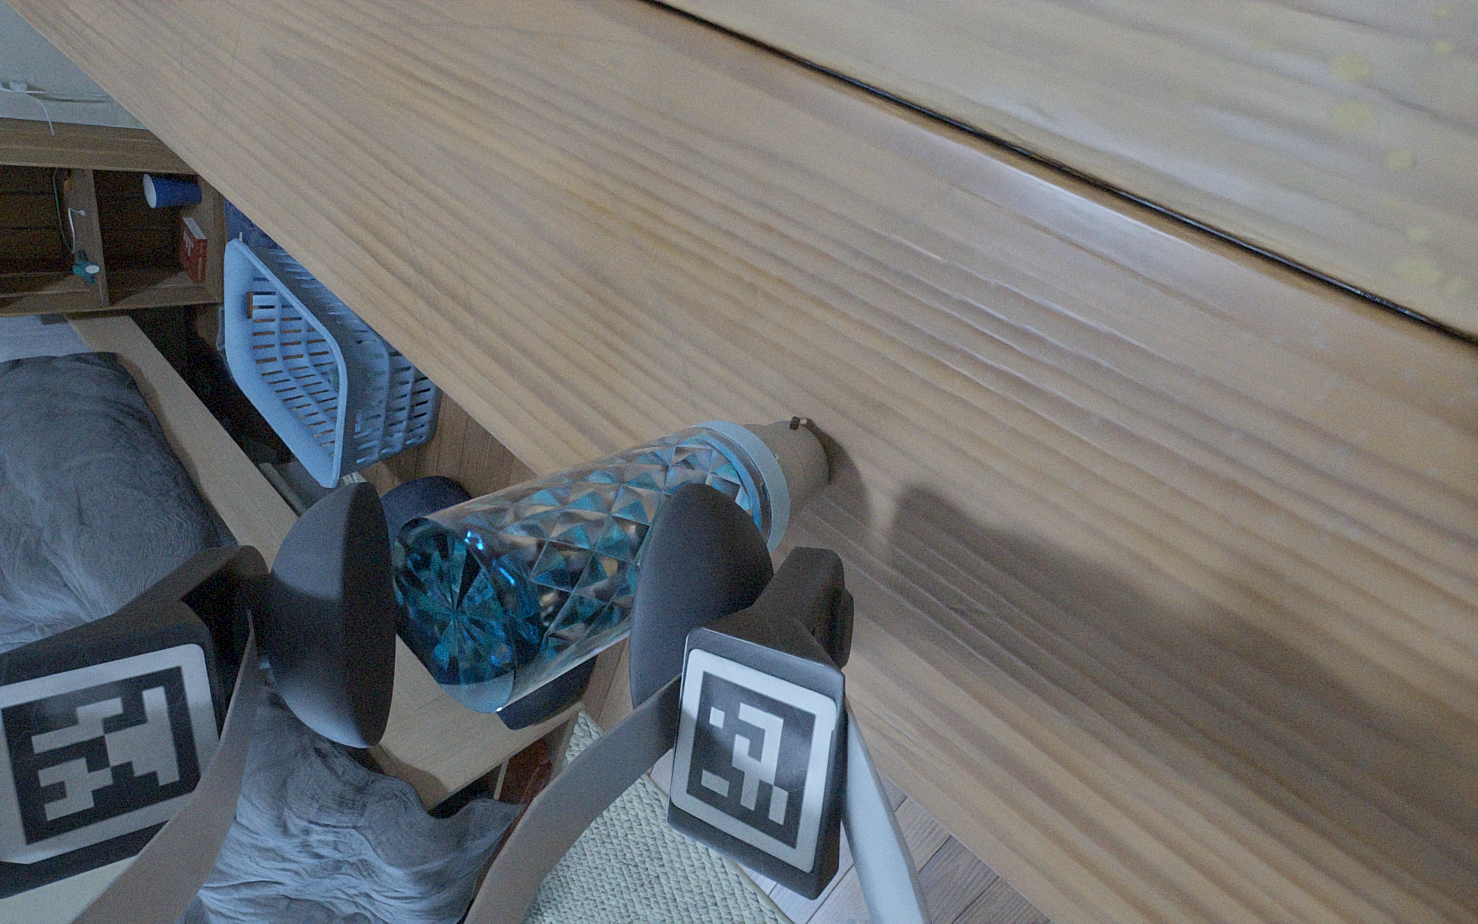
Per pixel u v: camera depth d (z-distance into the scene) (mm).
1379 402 111
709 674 77
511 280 229
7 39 1877
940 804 179
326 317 1443
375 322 286
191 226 2199
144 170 1950
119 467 1650
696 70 170
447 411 1646
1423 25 99
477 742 1441
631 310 201
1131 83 121
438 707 1476
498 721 1494
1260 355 119
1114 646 144
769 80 160
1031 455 145
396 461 1849
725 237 177
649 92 180
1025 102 131
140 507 1591
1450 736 115
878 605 176
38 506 1650
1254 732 133
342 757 1276
